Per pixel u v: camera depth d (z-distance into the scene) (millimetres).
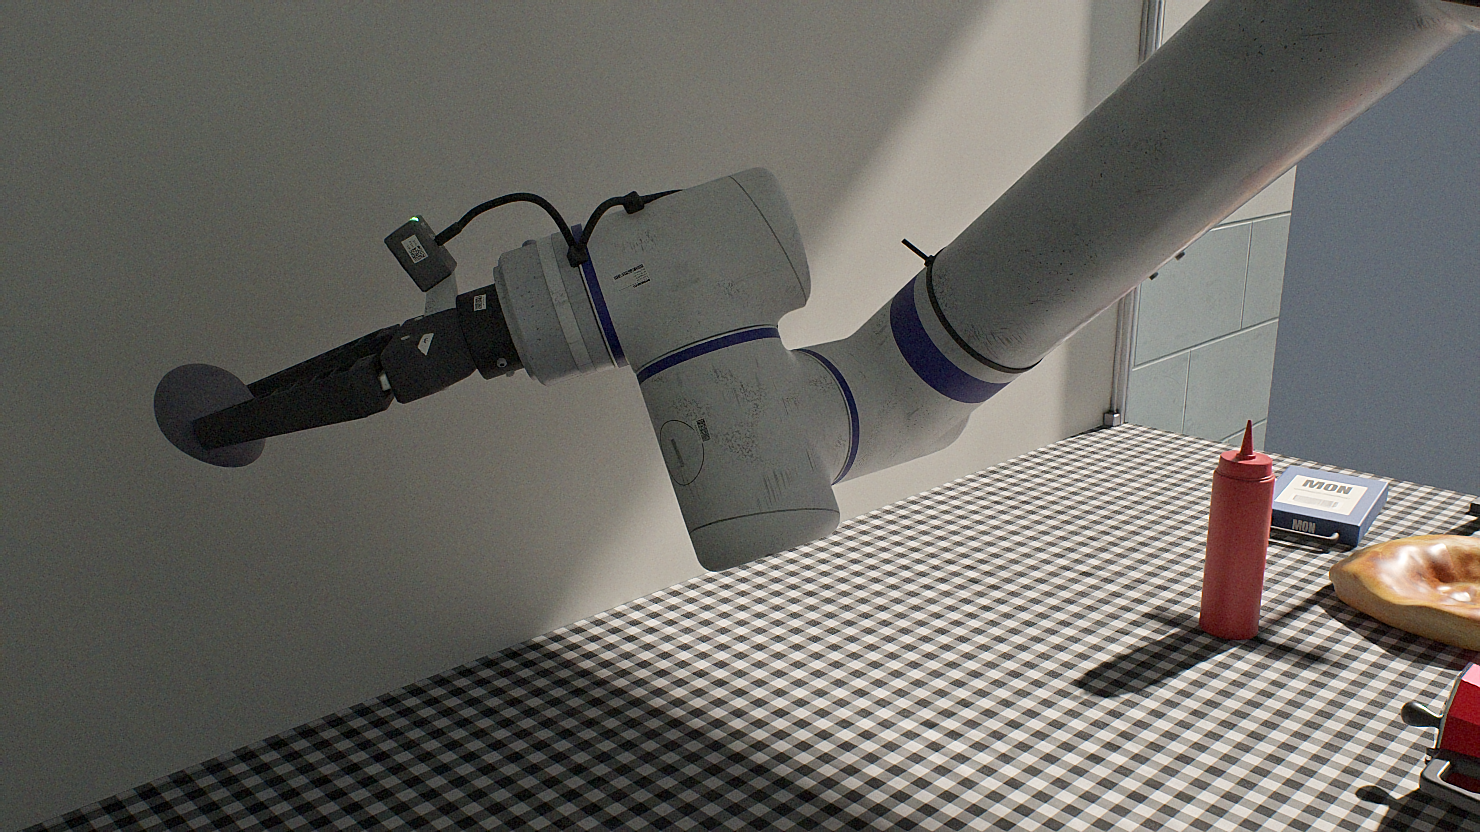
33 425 814
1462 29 573
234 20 855
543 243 799
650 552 1235
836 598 1236
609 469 1176
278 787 909
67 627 854
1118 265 713
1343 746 962
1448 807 882
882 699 1036
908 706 1024
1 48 761
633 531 1213
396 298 983
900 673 1081
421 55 959
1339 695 1041
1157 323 2214
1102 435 1792
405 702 1032
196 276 870
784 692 1048
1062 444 1749
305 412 764
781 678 1072
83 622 861
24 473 816
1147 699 1035
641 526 1219
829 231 1332
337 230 937
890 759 945
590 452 1155
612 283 777
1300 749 958
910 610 1208
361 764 939
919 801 890
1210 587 1144
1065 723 997
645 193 1142
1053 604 1221
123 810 881
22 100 774
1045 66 1562
